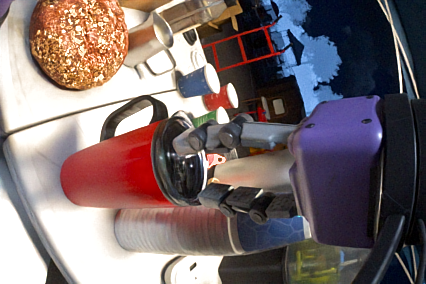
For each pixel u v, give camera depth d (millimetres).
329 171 79
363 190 71
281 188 552
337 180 78
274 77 10529
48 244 240
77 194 252
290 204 127
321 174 82
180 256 467
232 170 622
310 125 85
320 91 37645
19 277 222
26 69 237
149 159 195
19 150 219
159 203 211
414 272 1184
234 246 258
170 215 301
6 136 229
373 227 67
